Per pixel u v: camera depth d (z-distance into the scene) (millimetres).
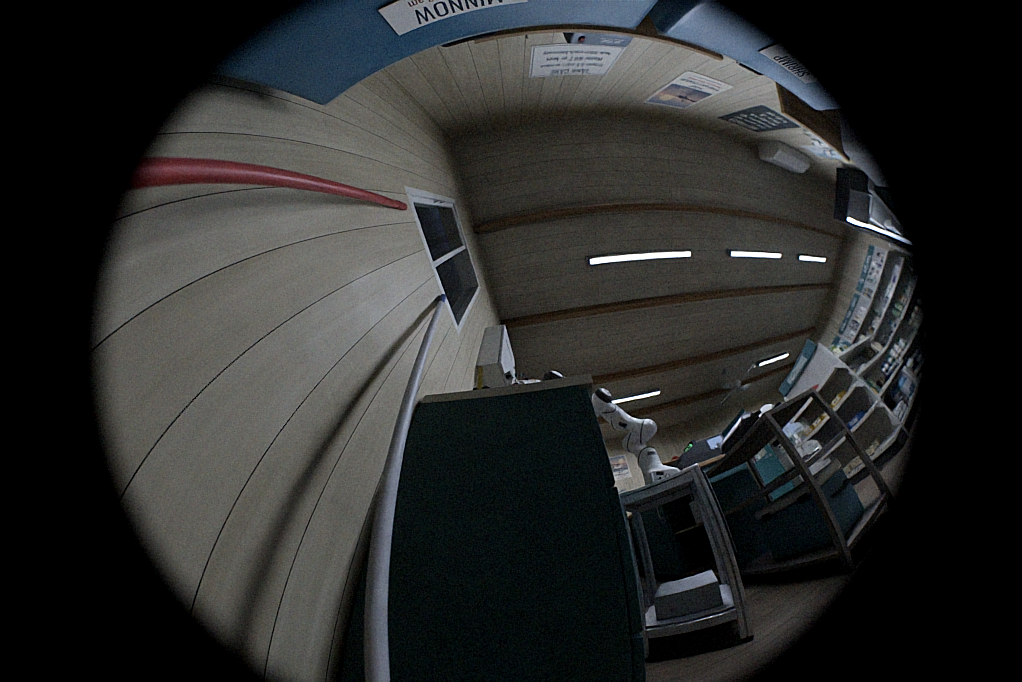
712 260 1688
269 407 187
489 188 1533
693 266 1774
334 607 125
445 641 121
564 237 1774
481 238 1814
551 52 361
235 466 114
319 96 123
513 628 138
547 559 221
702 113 616
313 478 223
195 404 84
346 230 362
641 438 957
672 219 1524
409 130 607
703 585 273
